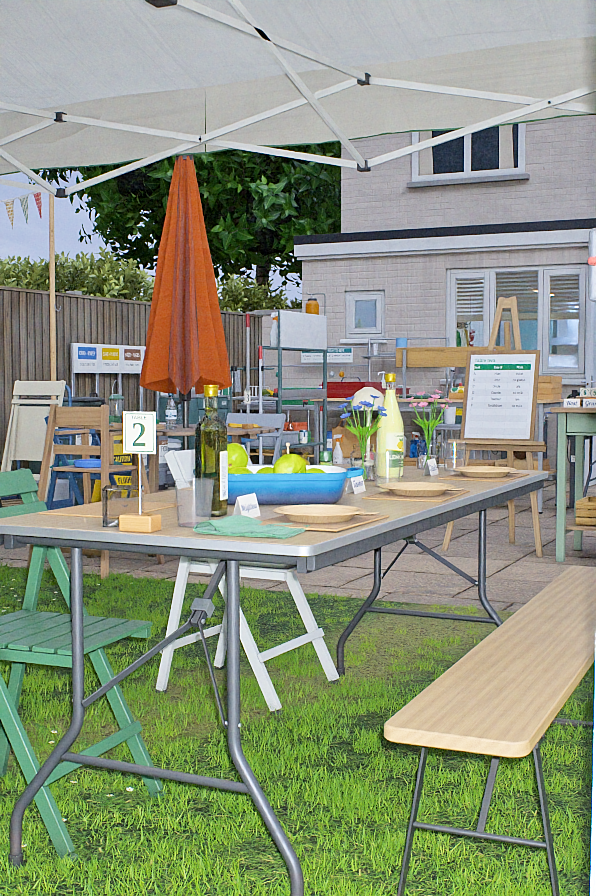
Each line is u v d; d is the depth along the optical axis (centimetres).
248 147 467.9
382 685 381.3
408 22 413.3
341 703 352.1
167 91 486.4
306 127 458.9
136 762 279.3
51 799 242.5
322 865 236.7
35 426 801.1
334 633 459.9
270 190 1487.4
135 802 275.0
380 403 376.2
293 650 430.8
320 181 1517.7
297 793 281.2
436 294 1237.3
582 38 409.7
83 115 505.8
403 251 1246.0
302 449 1261.3
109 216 1549.7
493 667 228.1
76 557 228.4
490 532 767.3
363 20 417.0
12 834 236.3
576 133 1273.2
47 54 470.7
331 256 1283.7
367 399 374.9
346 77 450.4
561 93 413.9
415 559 651.5
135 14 435.1
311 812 268.8
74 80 486.1
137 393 1098.2
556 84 414.5
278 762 302.5
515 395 675.5
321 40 432.9
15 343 932.9
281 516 236.5
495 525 805.5
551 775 293.7
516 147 1302.4
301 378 1314.0
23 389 809.4
